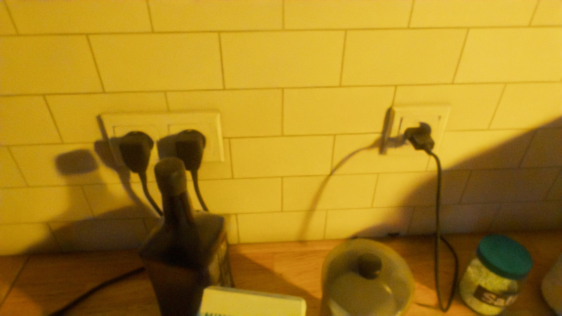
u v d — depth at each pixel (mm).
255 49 440
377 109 500
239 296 372
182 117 477
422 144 488
